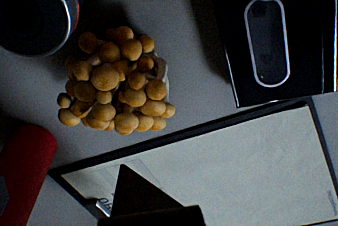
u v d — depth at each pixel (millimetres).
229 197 442
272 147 377
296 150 378
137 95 260
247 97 301
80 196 470
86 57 299
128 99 261
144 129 293
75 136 396
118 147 403
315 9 244
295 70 279
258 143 375
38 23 206
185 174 418
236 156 391
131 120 273
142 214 66
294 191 425
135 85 254
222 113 356
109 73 242
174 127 375
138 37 306
